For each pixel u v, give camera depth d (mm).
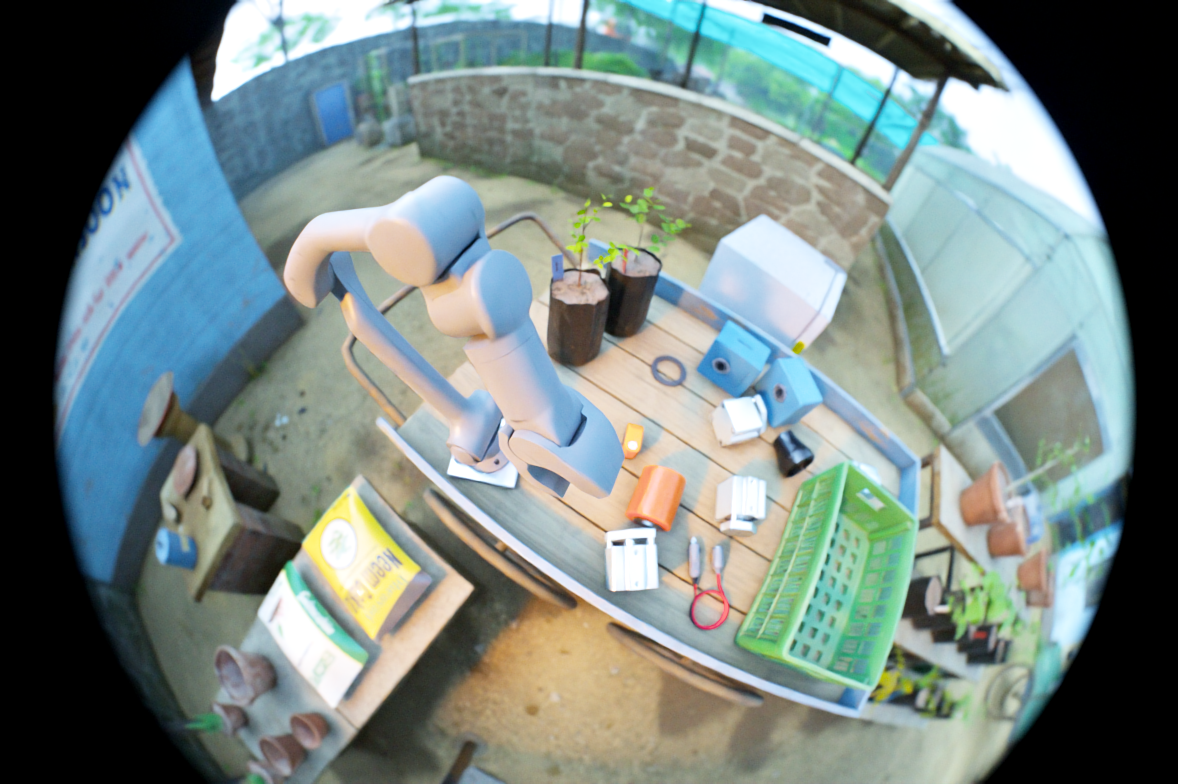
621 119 1794
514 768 734
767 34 2877
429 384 423
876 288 2798
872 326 2344
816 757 722
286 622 484
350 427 1367
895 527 511
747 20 2496
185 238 540
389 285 1850
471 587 730
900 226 2759
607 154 2104
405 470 1314
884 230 3334
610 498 613
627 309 711
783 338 1023
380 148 3472
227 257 865
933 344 1657
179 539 399
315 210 2434
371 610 585
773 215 1782
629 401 719
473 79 1892
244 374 1309
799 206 1619
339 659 494
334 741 381
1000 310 895
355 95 3623
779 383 678
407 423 634
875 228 1348
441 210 176
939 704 400
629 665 1037
